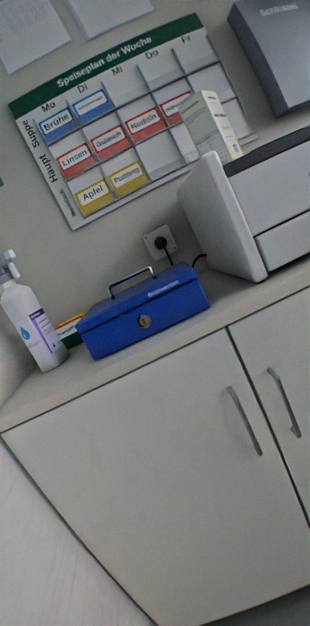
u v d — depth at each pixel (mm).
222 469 610
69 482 609
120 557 664
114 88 835
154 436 587
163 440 590
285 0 707
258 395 573
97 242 953
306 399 578
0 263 683
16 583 442
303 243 549
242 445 598
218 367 557
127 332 590
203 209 670
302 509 669
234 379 563
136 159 886
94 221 938
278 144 509
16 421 569
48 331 732
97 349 600
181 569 680
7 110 852
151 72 827
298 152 516
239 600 720
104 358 607
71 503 622
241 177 525
